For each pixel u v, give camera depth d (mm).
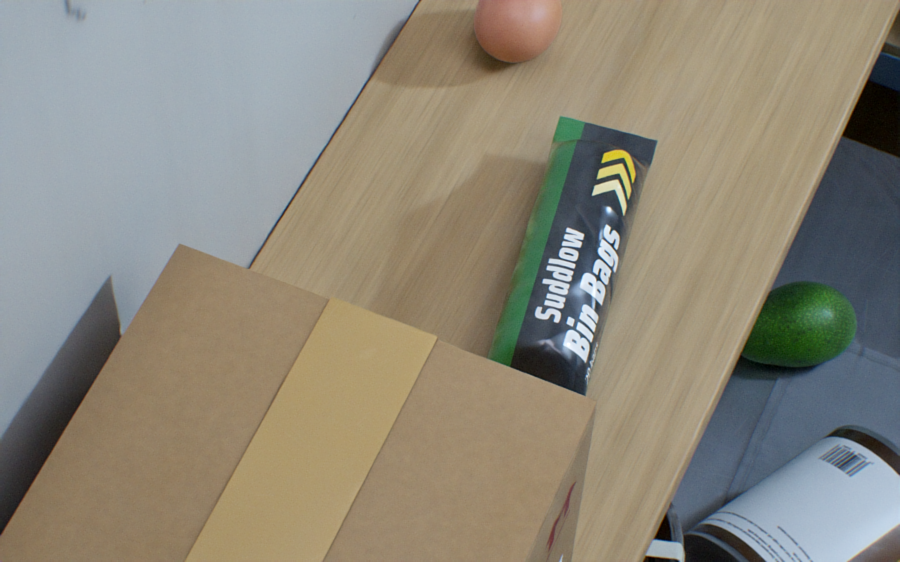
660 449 1035
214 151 983
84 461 853
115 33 831
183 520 839
